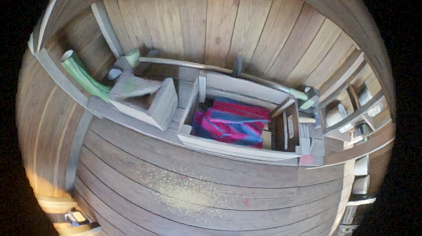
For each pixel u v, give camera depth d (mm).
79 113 534
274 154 289
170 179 557
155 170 572
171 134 475
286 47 474
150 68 653
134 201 463
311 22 283
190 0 387
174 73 635
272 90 389
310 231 283
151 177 550
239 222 443
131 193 484
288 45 458
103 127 656
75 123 496
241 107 487
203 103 537
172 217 448
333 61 367
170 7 428
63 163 322
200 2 393
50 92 230
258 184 555
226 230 422
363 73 223
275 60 581
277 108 462
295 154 276
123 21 494
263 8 344
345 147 622
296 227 354
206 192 535
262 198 512
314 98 456
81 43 387
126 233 323
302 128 489
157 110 361
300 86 664
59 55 232
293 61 528
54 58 196
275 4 303
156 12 458
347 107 556
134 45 692
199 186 550
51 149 226
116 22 492
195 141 316
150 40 643
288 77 644
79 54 410
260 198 512
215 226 433
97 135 621
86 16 303
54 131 278
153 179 546
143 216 423
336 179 480
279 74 653
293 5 264
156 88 406
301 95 506
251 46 552
